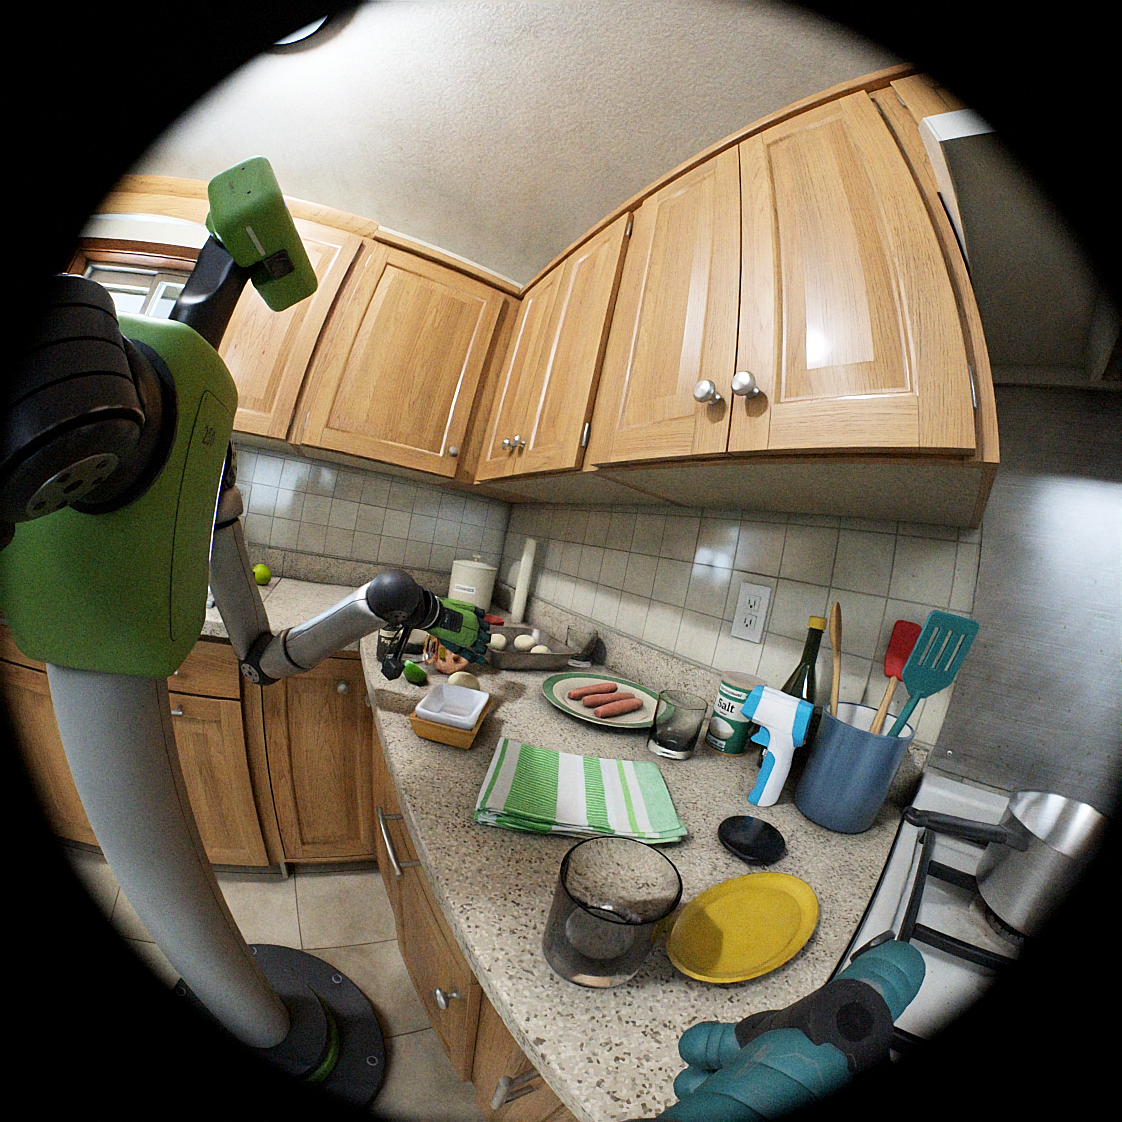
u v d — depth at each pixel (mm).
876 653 495
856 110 227
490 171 836
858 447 310
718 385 462
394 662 470
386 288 933
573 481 854
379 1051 286
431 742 459
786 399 387
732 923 215
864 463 331
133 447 111
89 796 120
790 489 514
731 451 438
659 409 557
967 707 351
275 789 699
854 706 455
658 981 163
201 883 211
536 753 474
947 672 295
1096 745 158
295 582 1107
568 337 830
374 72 380
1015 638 309
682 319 530
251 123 397
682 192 564
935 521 426
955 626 281
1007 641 319
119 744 160
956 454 236
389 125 591
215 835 559
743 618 711
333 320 875
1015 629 311
